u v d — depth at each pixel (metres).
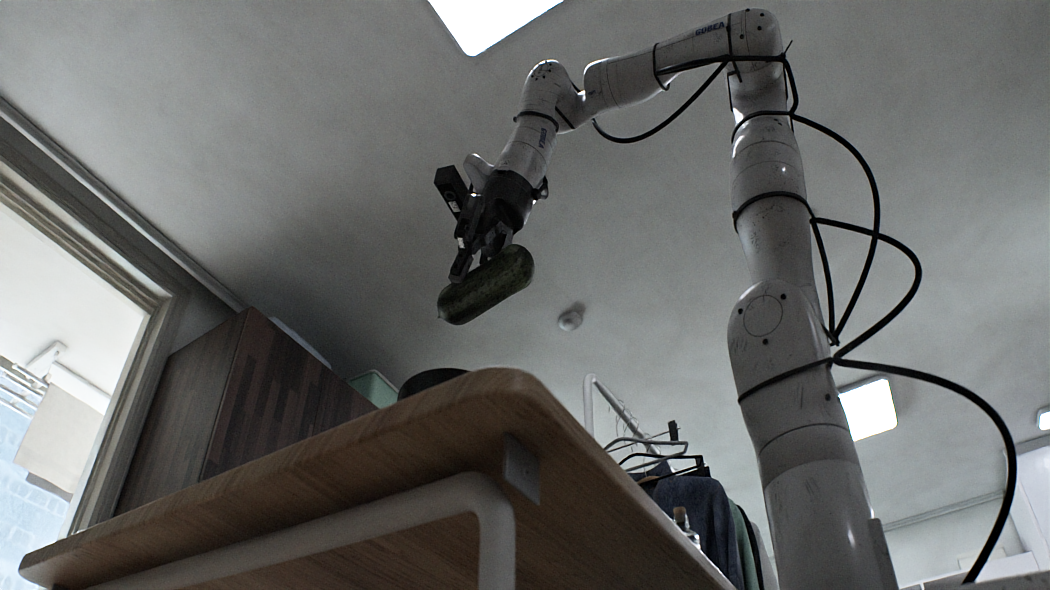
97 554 0.594
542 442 0.421
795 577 0.504
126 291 2.701
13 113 2.150
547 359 3.158
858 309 2.893
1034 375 3.266
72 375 3.290
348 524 0.463
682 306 2.886
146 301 2.729
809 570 0.495
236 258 2.692
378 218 2.539
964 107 2.134
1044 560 3.520
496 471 0.449
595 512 0.494
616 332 3.014
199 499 0.499
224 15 1.939
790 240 0.723
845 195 2.430
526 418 0.402
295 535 0.488
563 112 1.020
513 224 0.951
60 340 3.104
